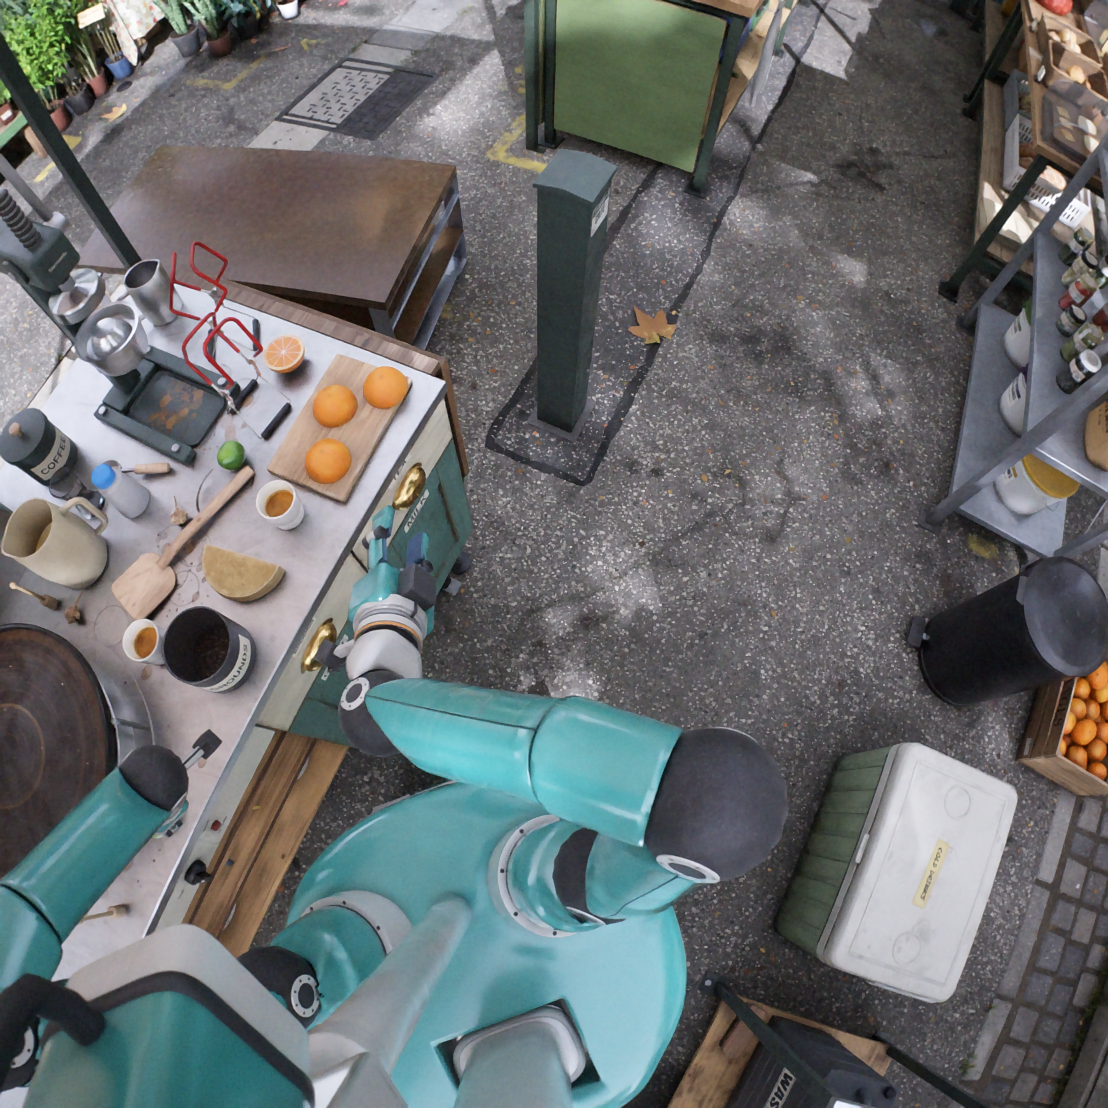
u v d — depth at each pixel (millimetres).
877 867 1310
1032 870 1672
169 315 1118
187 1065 161
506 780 414
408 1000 411
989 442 1953
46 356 2207
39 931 380
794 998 1578
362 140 2567
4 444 930
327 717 1259
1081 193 2186
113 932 800
